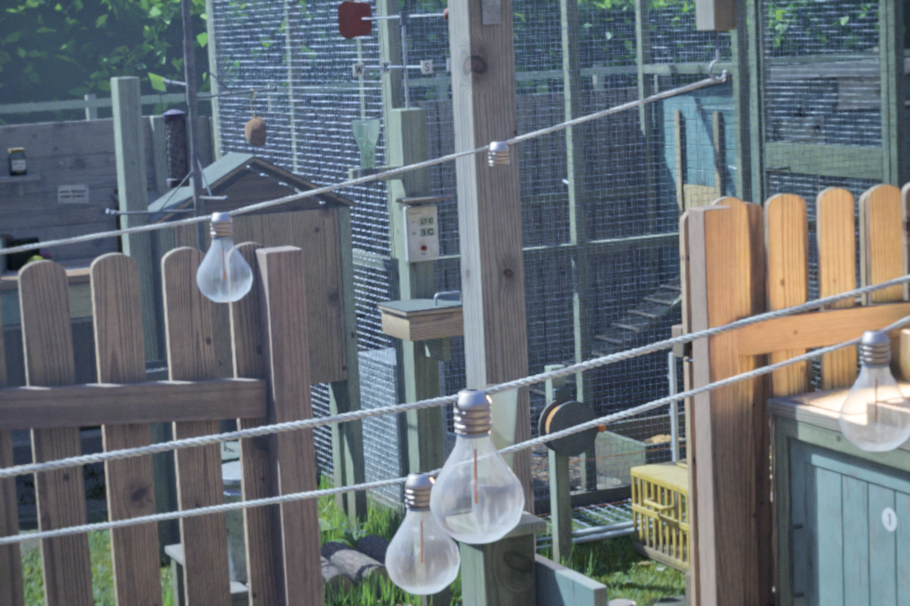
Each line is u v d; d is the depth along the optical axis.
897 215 4.741
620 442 7.497
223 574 4.116
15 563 3.929
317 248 6.728
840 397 4.469
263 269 4.031
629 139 9.457
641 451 6.634
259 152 8.685
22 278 3.876
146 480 4.025
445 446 7.237
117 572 4.020
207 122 8.588
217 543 4.104
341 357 6.809
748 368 4.607
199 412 4.017
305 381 4.072
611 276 9.500
